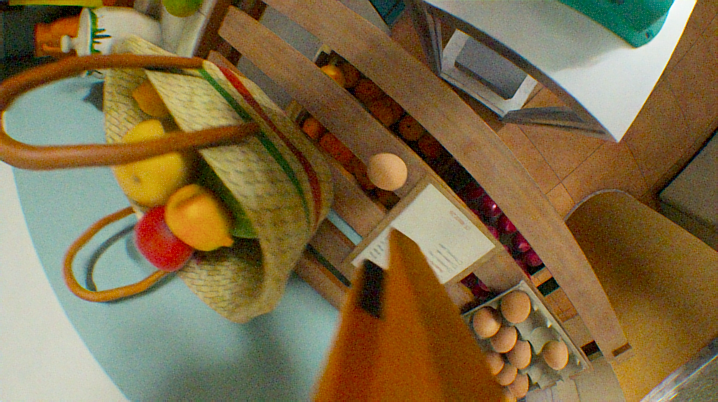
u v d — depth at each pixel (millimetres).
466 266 306
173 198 183
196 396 204
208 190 207
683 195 505
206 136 136
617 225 618
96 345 154
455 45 737
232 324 302
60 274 157
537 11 196
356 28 237
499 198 261
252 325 322
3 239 103
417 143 587
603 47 178
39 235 151
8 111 136
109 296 169
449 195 278
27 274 120
